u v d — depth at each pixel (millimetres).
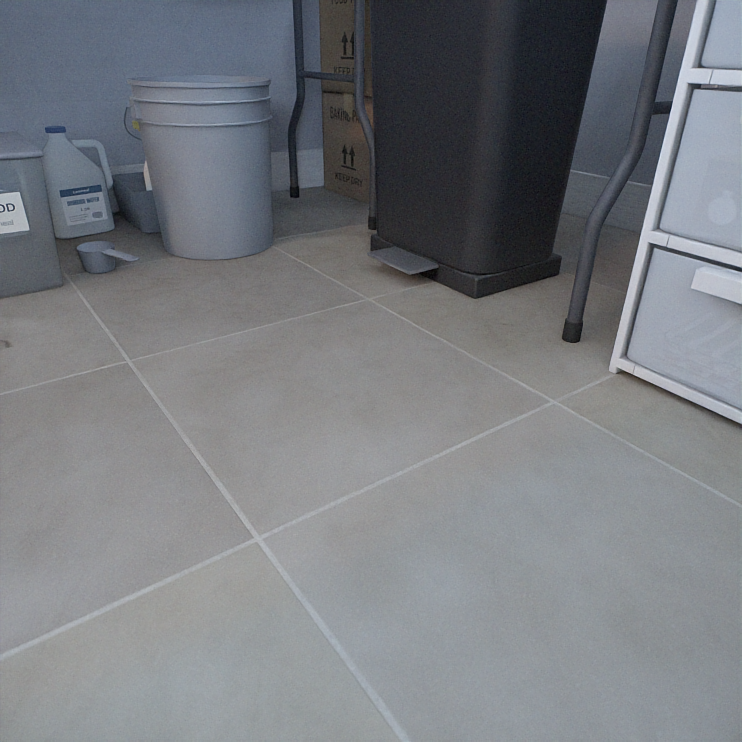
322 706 442
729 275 716
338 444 731
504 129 1006
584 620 512
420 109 1113
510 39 934
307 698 447
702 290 736
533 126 1039
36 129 1515
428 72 1066
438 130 1091
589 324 1060
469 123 1023
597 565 567
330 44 1757
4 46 1411
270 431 753
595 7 1002
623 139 1571
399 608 520
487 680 462
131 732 423
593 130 1634
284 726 428
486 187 1057
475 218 1091
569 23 983
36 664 468
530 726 431
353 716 436
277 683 457
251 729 426
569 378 886
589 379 884
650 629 505
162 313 1073
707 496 657
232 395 828
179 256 1350
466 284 1159
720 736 427
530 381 876
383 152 1244
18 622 501
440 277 1218
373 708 441
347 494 650
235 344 968
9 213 1059
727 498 655
